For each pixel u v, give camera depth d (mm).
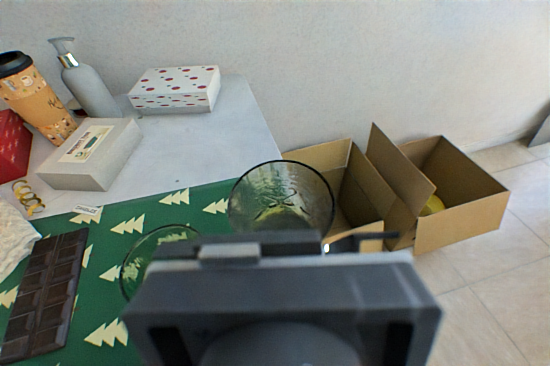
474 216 892
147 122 526
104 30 552
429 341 74
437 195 1214
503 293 931
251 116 516
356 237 98
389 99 948
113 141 416
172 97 505
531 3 800
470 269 996
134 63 617
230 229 341
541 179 1268
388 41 765
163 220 358
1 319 280
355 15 679
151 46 600
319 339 68
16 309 279
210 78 529
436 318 69
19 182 429
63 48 421
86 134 434
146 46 597
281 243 92
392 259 85
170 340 92
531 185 1247
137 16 550
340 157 1009
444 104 1058
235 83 615
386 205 824
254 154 438
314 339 68
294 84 787
